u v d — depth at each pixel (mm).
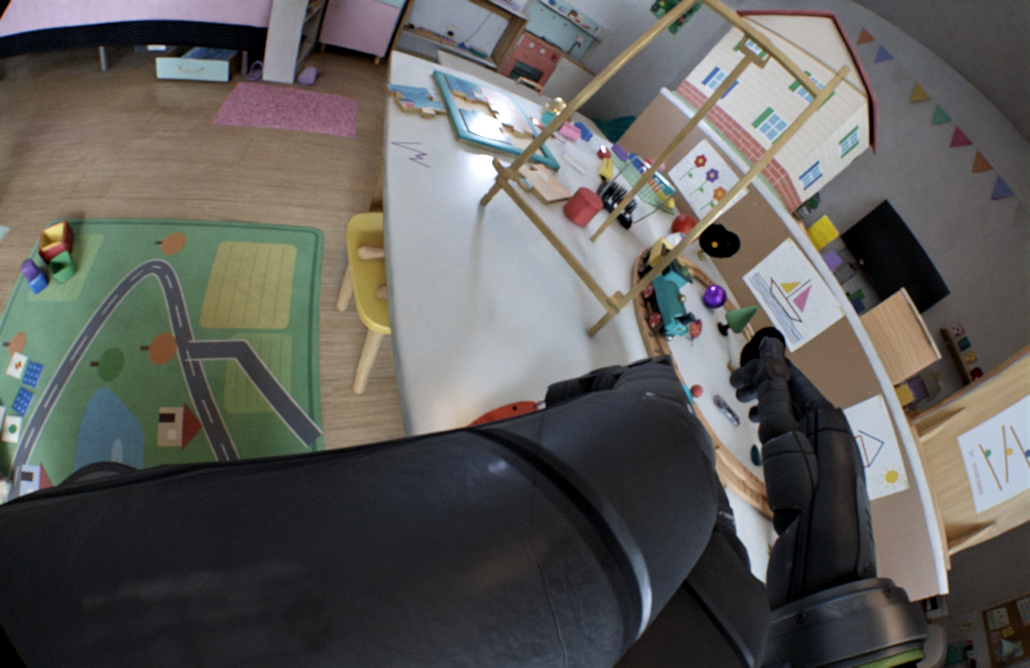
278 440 527
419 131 336
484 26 1846
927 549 257
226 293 590
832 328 500
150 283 468
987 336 766
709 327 481
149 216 514
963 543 210
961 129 741
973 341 848
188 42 653
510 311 261
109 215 428
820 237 693
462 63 948
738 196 666
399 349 195
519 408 211
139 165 525
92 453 257
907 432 352
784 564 74
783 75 535
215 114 775
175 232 552
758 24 549
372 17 1299
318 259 784
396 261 225
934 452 329
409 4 1360
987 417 239
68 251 312
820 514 75
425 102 369
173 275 515
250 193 745
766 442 111
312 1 947
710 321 497
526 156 278
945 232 979
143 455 335
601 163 600
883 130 1213
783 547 79
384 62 1666
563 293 312
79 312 318
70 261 301
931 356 354
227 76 838
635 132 912
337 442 600
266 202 767
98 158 422
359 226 546
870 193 1381
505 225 321
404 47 1811
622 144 959
